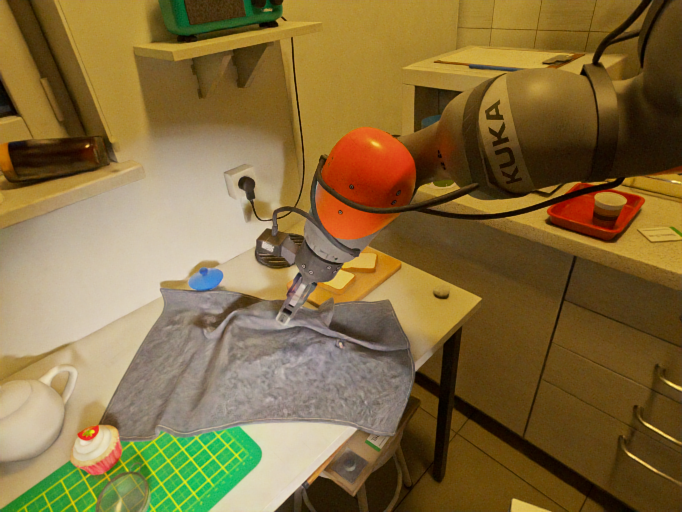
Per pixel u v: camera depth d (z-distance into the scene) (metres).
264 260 1.083
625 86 0.447
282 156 1.139
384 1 1.200
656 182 1.012
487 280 1.148
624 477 1.119
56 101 0.840
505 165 0.449
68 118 0.890
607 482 1.169
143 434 0.702
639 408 0.989
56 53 0.816
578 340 1.030
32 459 0.688
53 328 0.875
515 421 1.325
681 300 0.824
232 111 0.987
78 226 0.840
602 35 1.191
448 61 1.164
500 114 0.436
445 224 1.165
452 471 1.364
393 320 0.884
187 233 1.018
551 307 1.042
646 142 0.422
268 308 0.838
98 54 0.761
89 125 0.880
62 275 0.851
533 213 0.992
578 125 0.420
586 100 0.423
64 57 0.791
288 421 0.705
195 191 0.993
